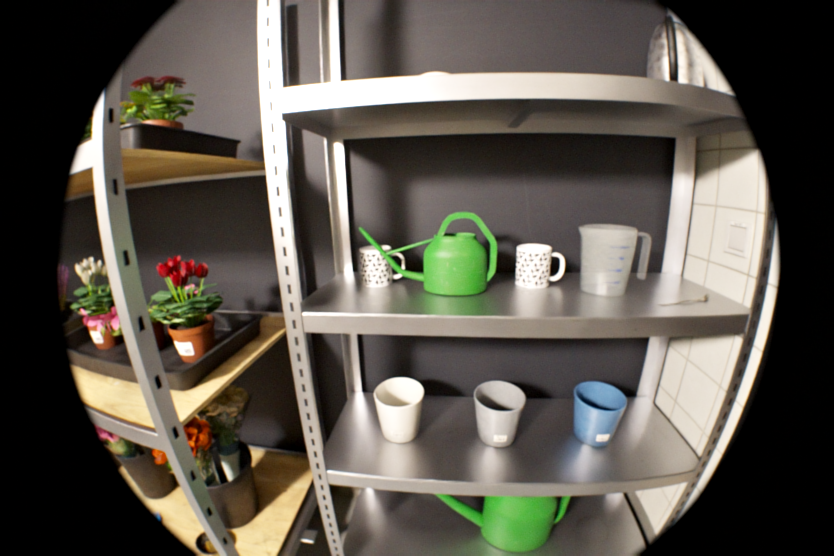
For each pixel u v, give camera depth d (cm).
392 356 103.7
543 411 92.6
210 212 97.9
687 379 82.5
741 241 63.2
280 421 116.0
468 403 98.0
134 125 45.9
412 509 103.7
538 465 73.0
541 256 72.7
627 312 58.4
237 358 73.5
